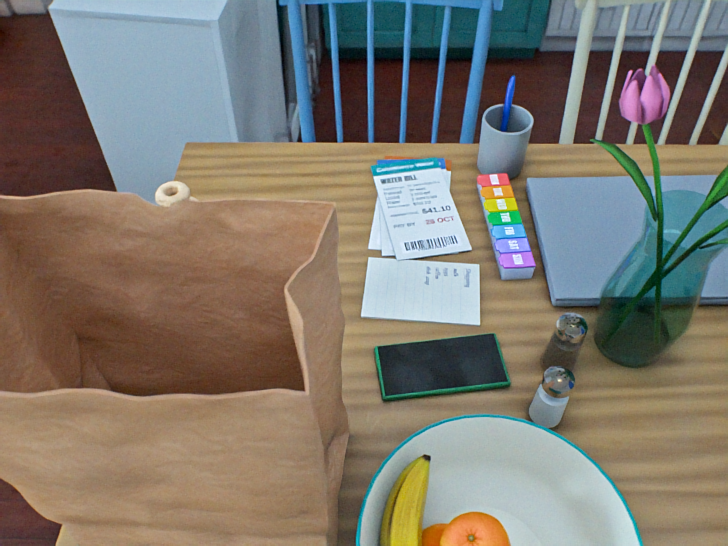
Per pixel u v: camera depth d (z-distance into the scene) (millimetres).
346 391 765
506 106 949
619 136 2213
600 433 724
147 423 397
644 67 2465
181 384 680
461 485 673
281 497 471
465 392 760
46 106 2400
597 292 819
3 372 483
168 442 419
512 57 2524
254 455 425
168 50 1349
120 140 1558
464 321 819
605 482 605
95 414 394
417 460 621
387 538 585
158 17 1293
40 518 1435
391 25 2364
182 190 626
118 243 509
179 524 541
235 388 671
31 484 501
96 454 437
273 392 363
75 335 609
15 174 2164
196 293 547
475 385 755
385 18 2344
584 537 627
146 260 518
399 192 970
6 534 1415
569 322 713
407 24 1219
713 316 820
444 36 1227
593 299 818
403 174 995
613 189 936
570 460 630
